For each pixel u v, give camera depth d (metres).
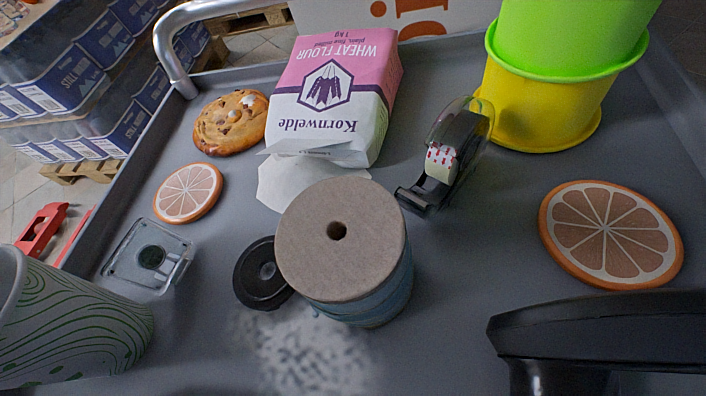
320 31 0.478
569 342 0.135
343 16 0.453
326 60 0.293
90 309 0.192
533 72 0.197
